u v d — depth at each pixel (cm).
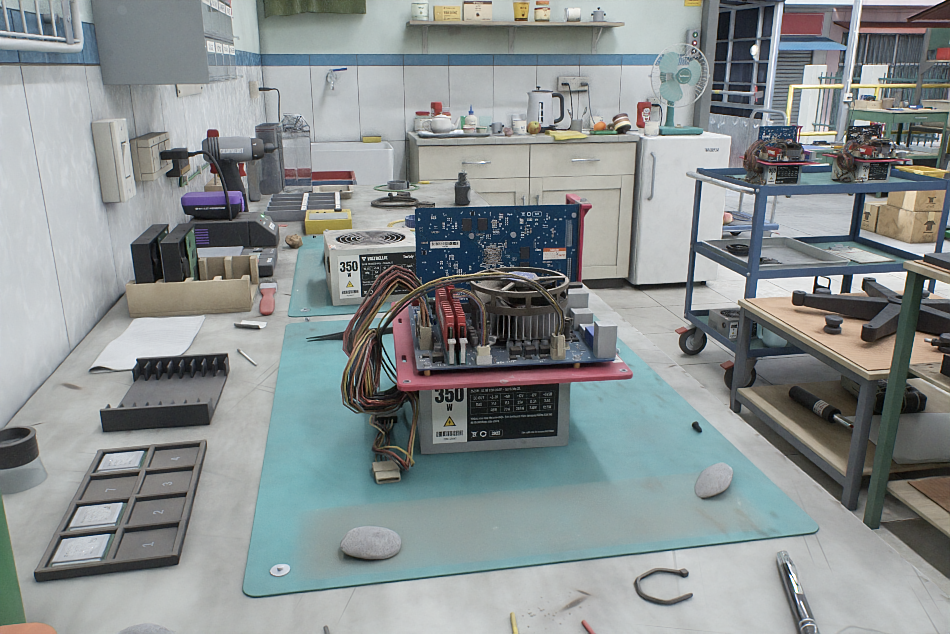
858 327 238.5
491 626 50.0
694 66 414.6
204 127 213.8
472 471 68.8
